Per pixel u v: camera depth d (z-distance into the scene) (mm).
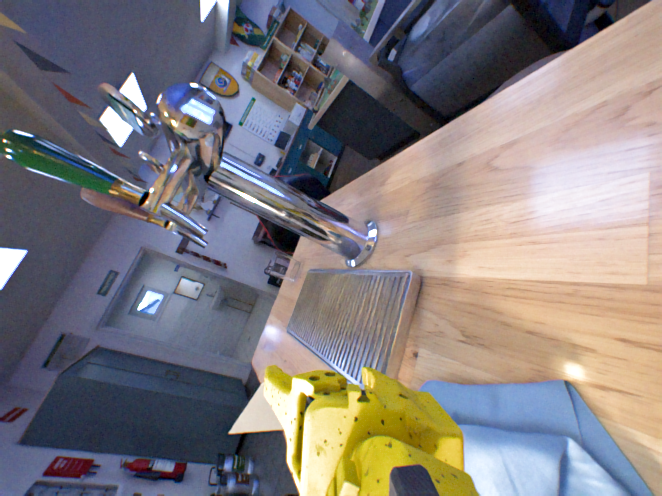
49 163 258
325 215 457
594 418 163
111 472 2270
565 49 979
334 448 100
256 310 5201
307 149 4442
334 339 420
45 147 258
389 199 504
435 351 280
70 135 1787
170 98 269
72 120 1741
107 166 2397
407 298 324
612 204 200
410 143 2491
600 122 232
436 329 290
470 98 1332
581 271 200
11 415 2476
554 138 263
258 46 4436
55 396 2331
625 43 243
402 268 384
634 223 185
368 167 3171
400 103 1622
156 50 2642
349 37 1447
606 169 213
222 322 5374
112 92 271
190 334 5112
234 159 409
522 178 276
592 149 229
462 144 383
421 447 99
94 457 2355
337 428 101
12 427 2358
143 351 3362
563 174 241
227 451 2856
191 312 5155
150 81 2797
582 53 276
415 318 323
